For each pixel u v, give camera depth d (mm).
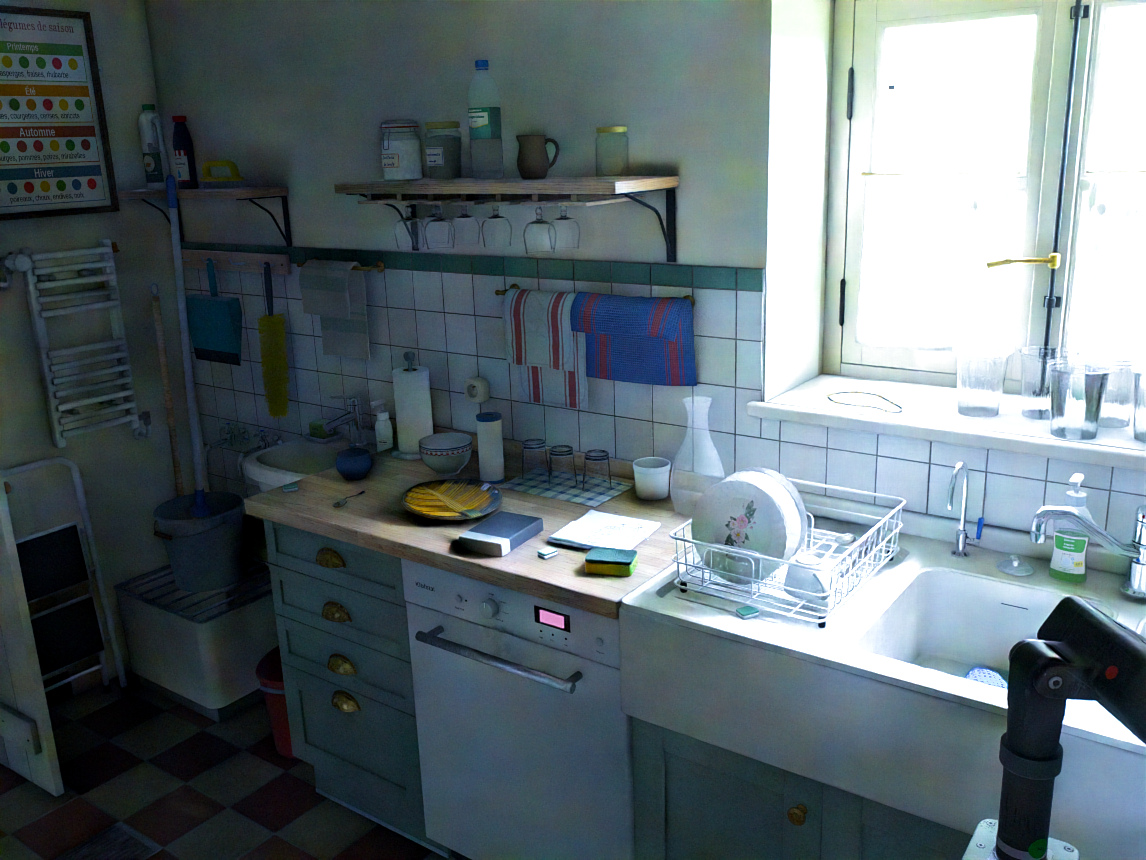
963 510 2027
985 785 1559
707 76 2213
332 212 3011
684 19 2213
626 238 2434
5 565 2679
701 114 2243
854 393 2363
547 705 2123
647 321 2324
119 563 3489
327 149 2960
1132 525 1919
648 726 1988
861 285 2438
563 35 2401
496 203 2311
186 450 3642
